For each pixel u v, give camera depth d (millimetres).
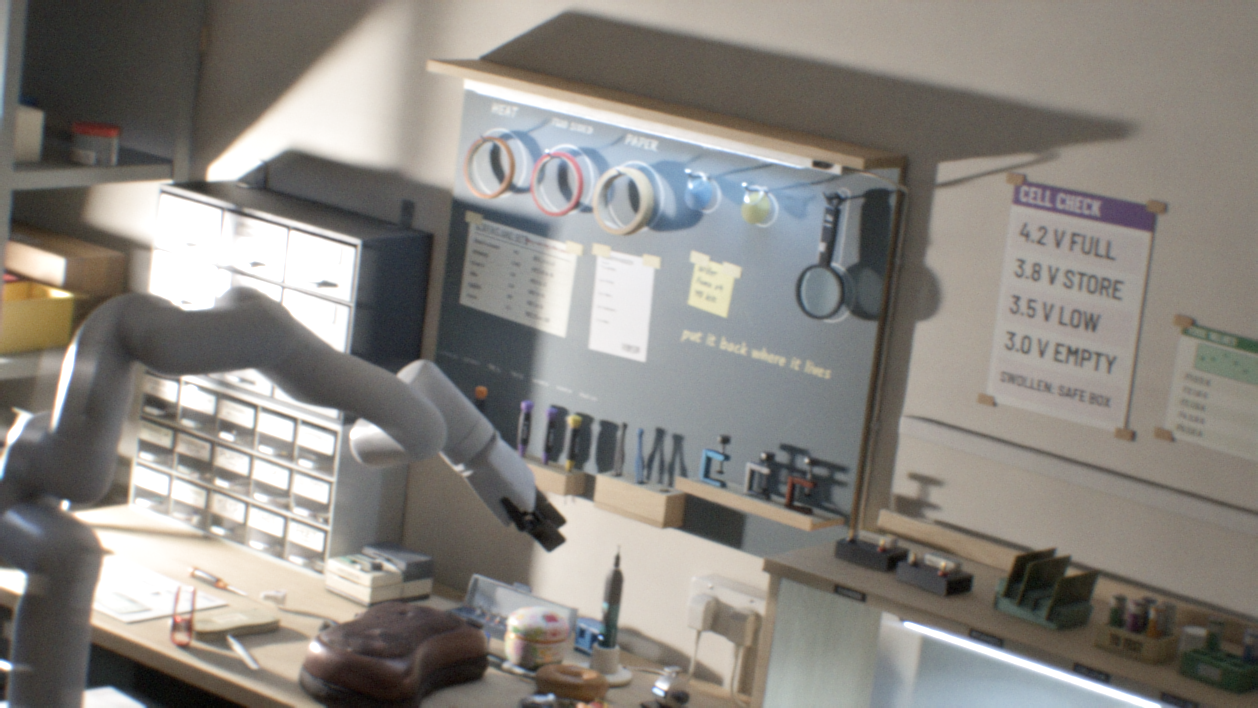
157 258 4869
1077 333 4023
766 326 4316
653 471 4466
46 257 5019
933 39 4122
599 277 4497
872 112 4194
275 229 4699
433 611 4321
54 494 3809
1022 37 4036
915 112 4151
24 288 4995
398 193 4757
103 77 5154
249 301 3785
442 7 4666
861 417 4228
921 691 4229
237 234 4751
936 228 4146
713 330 4375
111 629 4356
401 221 4750
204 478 4878
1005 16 4049
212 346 3754
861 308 4212
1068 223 4016
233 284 4767
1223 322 3890
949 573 3954
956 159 4117
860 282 4210
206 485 4851
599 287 4499
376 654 4127
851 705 4219
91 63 5169
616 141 4455
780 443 4319
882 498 4241
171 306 3765
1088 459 4031
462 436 4026
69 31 5197
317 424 4741
